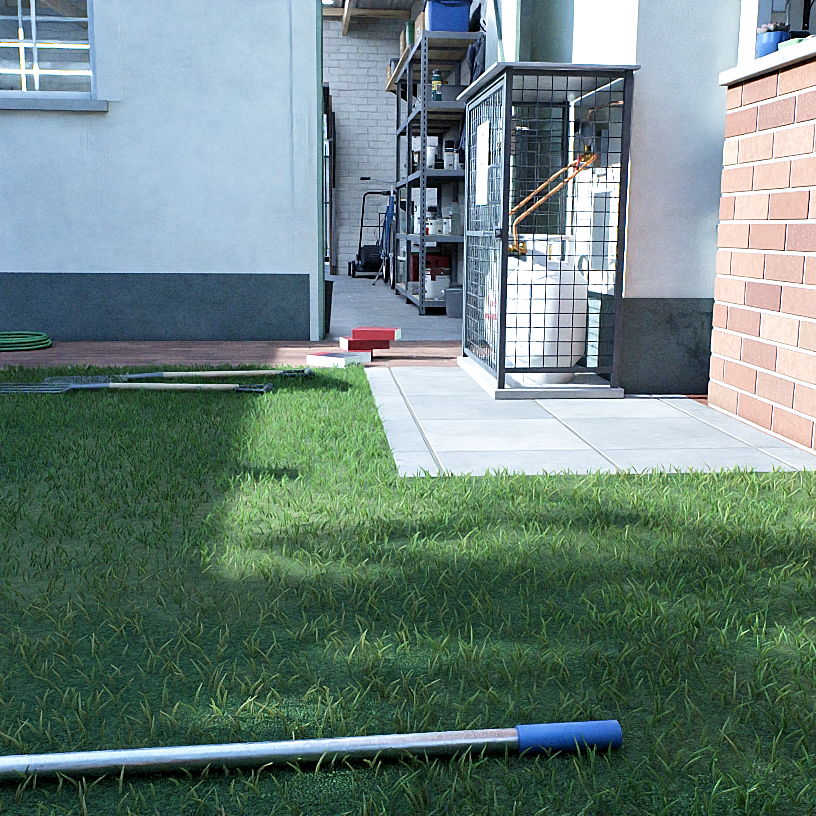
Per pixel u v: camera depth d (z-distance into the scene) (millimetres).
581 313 3491
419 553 1841
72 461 2455
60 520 2027
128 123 4965
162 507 2093
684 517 2086
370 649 1412
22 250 5028
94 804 1036
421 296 6760
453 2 6528
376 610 1566
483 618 1514
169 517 2011
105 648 1399
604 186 3795
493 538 1934
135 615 1538
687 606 1594
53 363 4144
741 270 3118
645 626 1512
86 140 4962
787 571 1720
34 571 1728
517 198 5207
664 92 3450
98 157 4981
